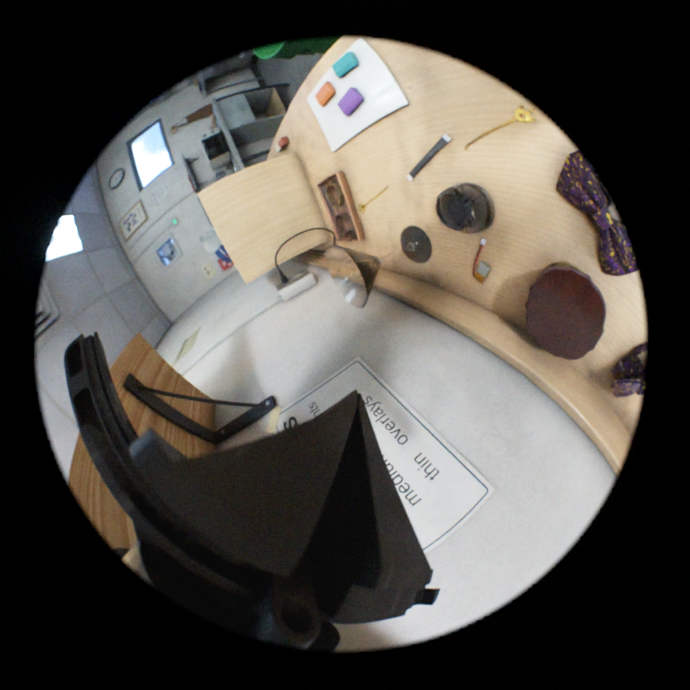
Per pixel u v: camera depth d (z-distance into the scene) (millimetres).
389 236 324
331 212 421
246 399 278
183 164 662
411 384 209
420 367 221
